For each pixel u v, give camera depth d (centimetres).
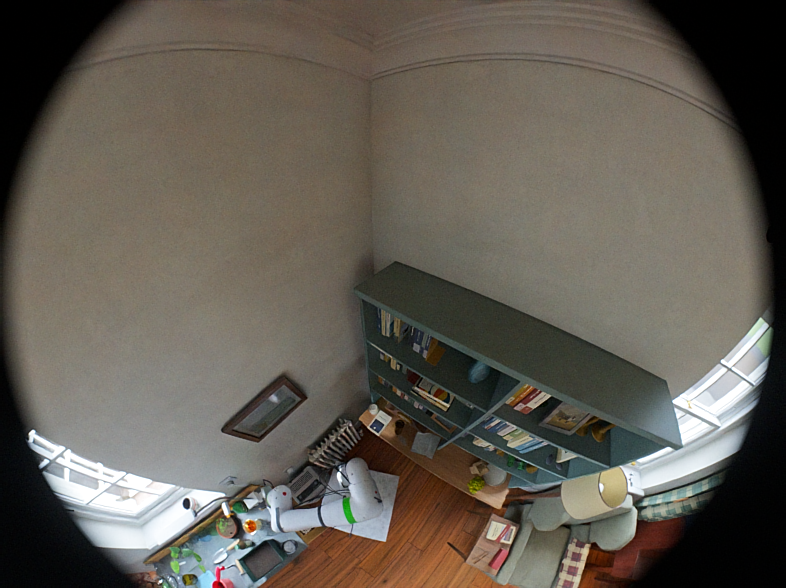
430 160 56.8
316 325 82.6
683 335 19.4
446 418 82.4
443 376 74.6
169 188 25.1
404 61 39.3
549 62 20.6
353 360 121.6
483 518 98.3
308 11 17.9
